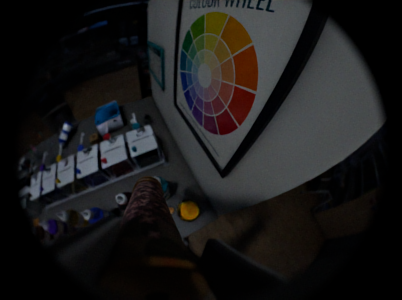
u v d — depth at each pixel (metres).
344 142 0.070
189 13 0.163
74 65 1.855
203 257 0.058
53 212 0.306
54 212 0.309
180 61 0.286
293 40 0.070
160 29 0.326
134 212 0.078
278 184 0.169
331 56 0.050
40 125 0.945
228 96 0.193
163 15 0.262
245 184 0.249
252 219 1.298
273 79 0.114
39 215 0.247
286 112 0.123
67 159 0.367
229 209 0.366
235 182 0.283
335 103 0.068
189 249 1.037
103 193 0.455
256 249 1.080
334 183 1.178
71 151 0.527
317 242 1.076
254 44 0.109
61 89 0.932
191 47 0.218
